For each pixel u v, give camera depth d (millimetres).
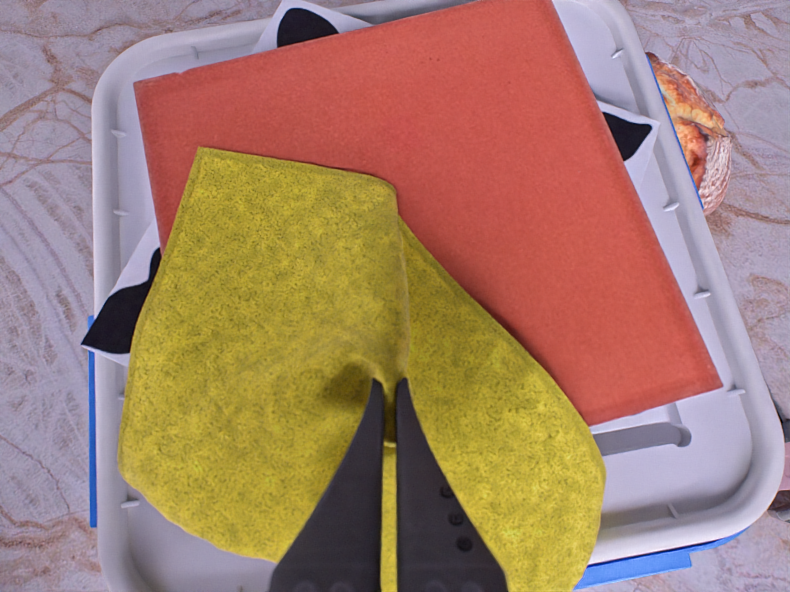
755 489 222
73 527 521
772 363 556
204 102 241
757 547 507
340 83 243
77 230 609
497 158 232
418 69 245
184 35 290
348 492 131
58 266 597
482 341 200
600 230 222
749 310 572
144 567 225
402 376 170
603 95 286
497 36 249
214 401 188
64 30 688
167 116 239
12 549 516
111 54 677
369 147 234
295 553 117
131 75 293
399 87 242
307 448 178
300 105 240
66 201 620
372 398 161
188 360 199
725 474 232
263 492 179
